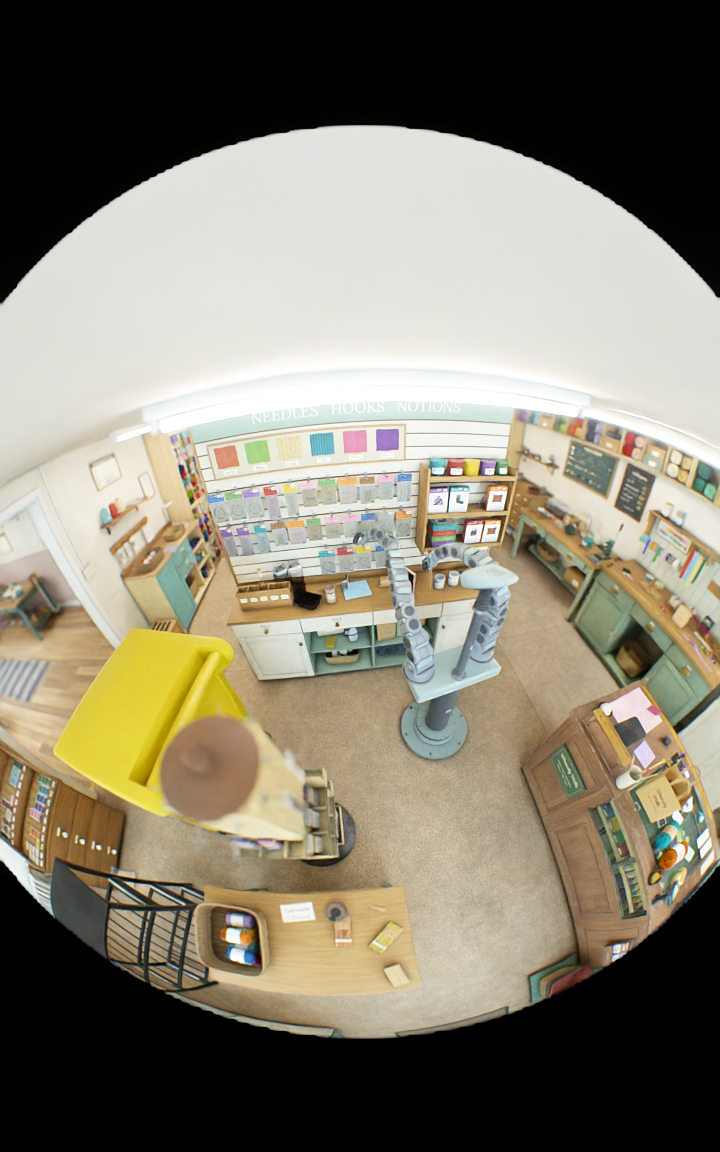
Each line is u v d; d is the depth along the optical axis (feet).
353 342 0.993
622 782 2.650
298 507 6.004
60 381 0.393
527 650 8.670
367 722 7.146
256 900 2.391
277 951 1.751
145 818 4.618
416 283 0.368
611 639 7.270
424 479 5.787
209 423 4.824
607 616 7.432
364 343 1.026
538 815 4.692
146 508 9.568
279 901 2.422
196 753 1.517
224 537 6.186
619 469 7.659
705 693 3.683
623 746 2.963
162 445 9.370
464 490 5.937
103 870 2.741
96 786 4.914
